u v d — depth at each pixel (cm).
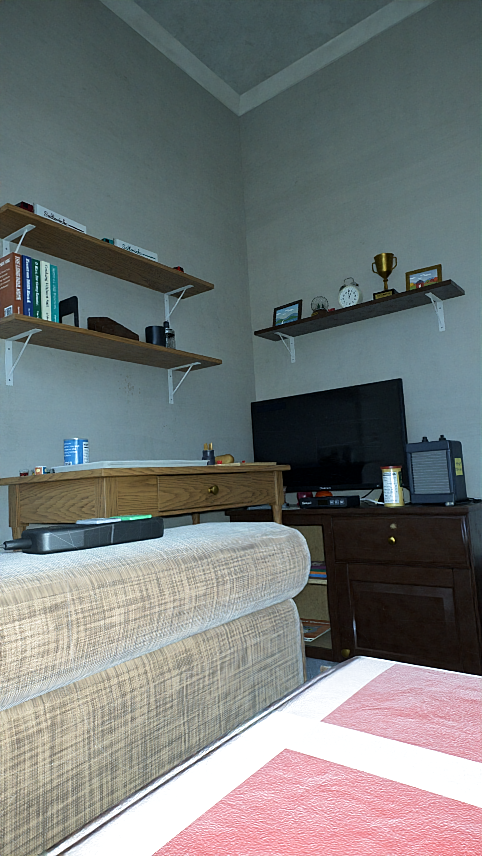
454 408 222.0
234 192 286.8
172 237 244.4
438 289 212.9
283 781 34.7
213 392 255.4
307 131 270.8
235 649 52.0
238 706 51.5
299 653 60.8
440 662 181.1
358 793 33.0
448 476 191.1
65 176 201.7
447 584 180.6
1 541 167.6
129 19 236.4
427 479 197.1
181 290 232.6
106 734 39.8
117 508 141.5
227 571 51.0
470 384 218.8
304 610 256.1
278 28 251.0
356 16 247.6
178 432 233.8
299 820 30.8
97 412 201.1
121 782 40.4
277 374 274.9
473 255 220.6
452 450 193.1
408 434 232.9
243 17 244.2
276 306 277.2
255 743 39.7
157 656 45.0
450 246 226.2
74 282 199.4
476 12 225.2
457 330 222.8
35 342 180.9
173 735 44.8
